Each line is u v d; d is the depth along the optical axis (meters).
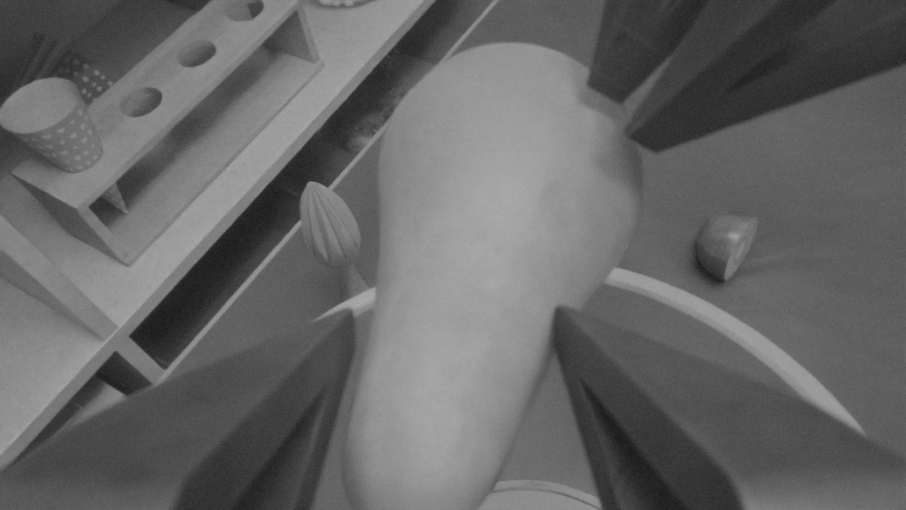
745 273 0.576
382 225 0.160
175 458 0.076
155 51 0.717
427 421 0.125
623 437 0.119
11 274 0.619
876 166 0.624
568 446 0.437
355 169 0.685
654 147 0.138
